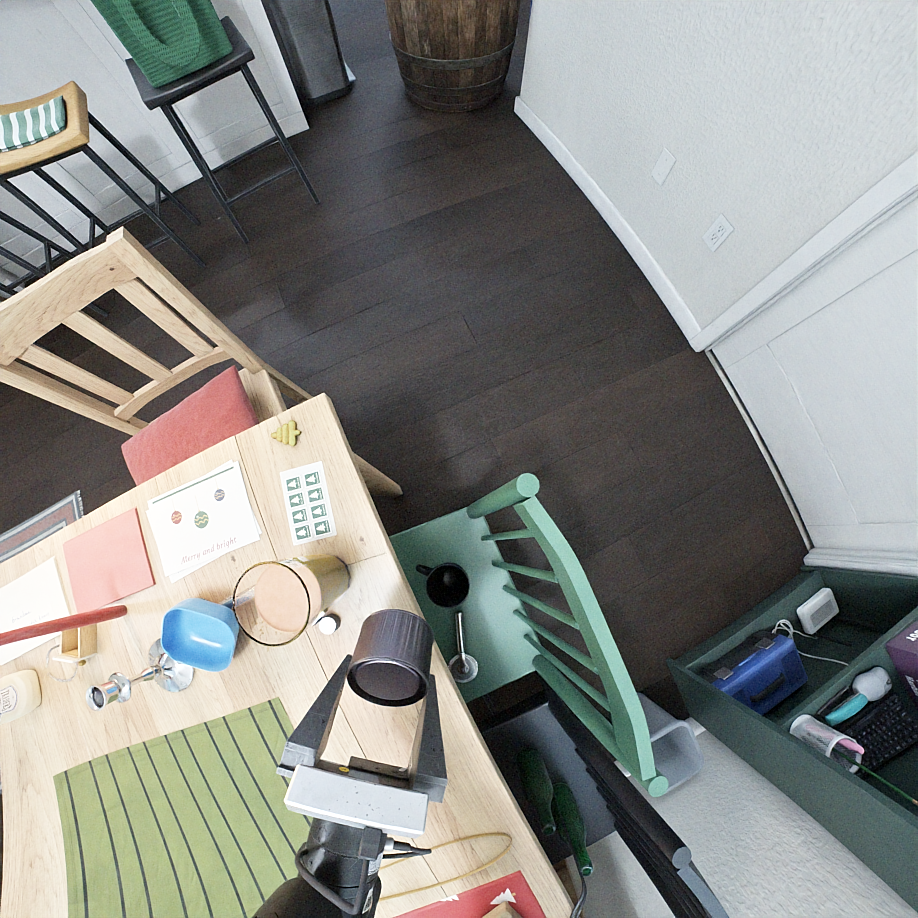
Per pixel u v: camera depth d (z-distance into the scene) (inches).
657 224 47.60
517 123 61.65
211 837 15.41
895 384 28.84
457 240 56.08
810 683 35.16
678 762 34.32
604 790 23.05
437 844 15.60
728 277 41.06
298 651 17.64
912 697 24.59
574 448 49.60
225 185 59.78
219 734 16.65
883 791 22.32
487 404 50.85
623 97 40.29
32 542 47.11
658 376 51.50
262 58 47.34
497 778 16.35
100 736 16.42
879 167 22.08
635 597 45.80
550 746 26.73
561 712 25.14
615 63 38.12
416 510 48.22
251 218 57.87
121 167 51.16
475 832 15.73
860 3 20.18
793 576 45.75
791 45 23.28
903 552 32.62
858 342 30.93
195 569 18.36
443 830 15.77
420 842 15.62
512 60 66.20
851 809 18.88
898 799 21.66
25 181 45.93
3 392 52.56
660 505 48.02
